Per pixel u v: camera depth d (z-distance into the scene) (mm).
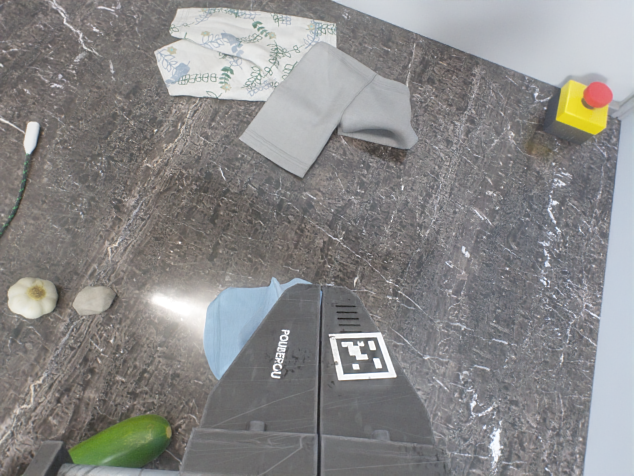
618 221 606
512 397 521
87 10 630
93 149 559
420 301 547
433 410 504
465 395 515
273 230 554
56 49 602
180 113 593
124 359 481
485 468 491
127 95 592
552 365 541
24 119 561
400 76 663
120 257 518
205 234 540
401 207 588
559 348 549
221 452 102
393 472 101
